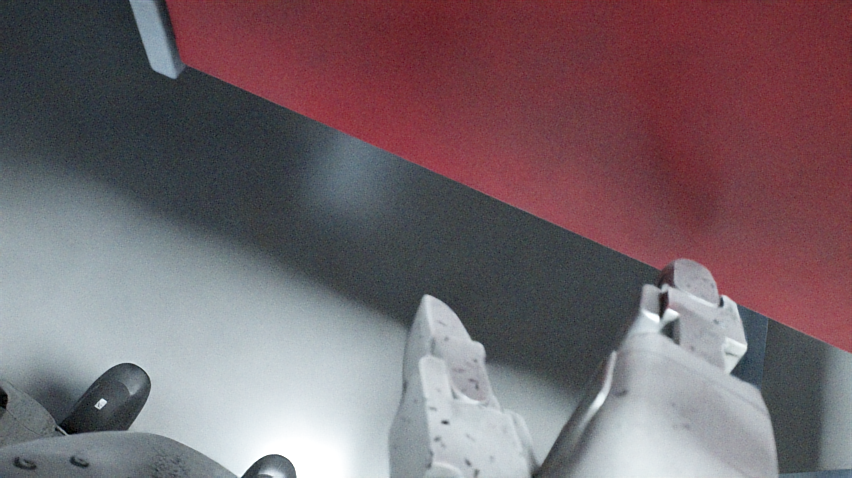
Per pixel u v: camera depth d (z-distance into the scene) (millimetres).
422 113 214
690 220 212
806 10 133
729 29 144
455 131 216
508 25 167
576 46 165
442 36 179
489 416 134
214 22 211
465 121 209
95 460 194
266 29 205
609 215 226
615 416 106
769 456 104
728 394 116
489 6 164
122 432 248
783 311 239
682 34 150
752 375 791
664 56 157
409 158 241
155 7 214
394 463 141
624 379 115
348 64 205
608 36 158
